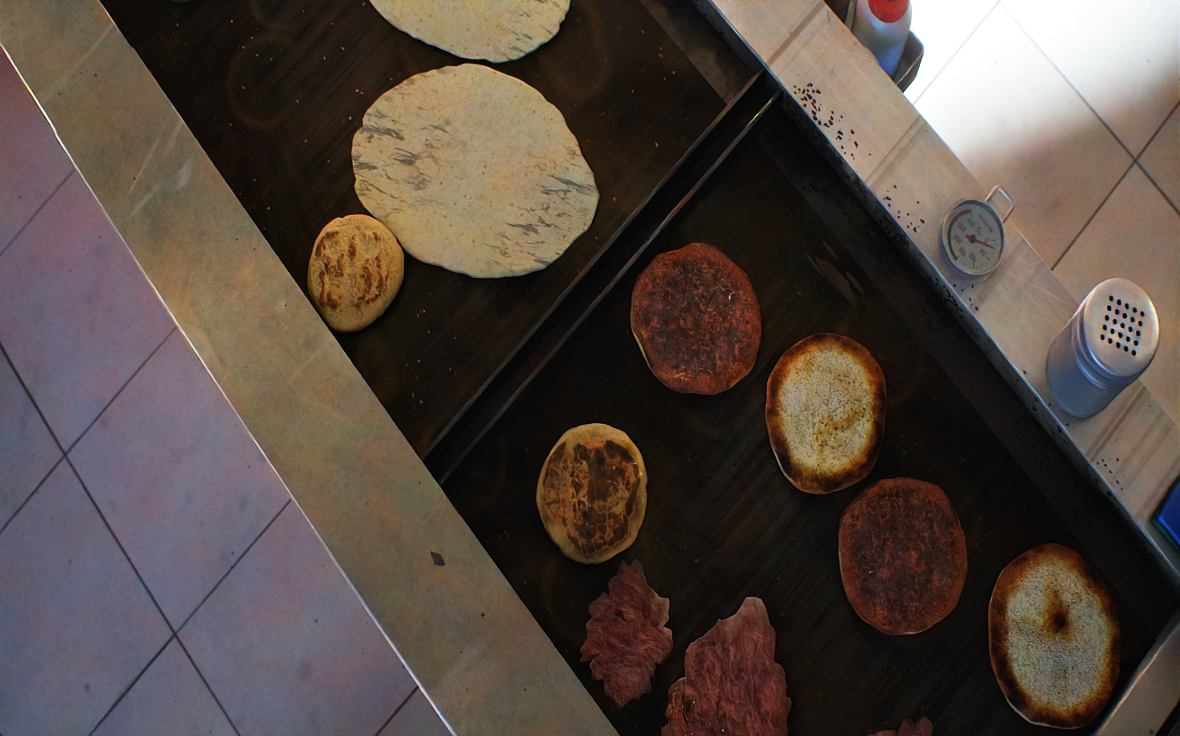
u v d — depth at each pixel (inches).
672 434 49.01
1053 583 45.93
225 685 83.48
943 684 46.55
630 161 51.28
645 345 48.82
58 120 51.80
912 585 46.36
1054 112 87.93
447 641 46.59
